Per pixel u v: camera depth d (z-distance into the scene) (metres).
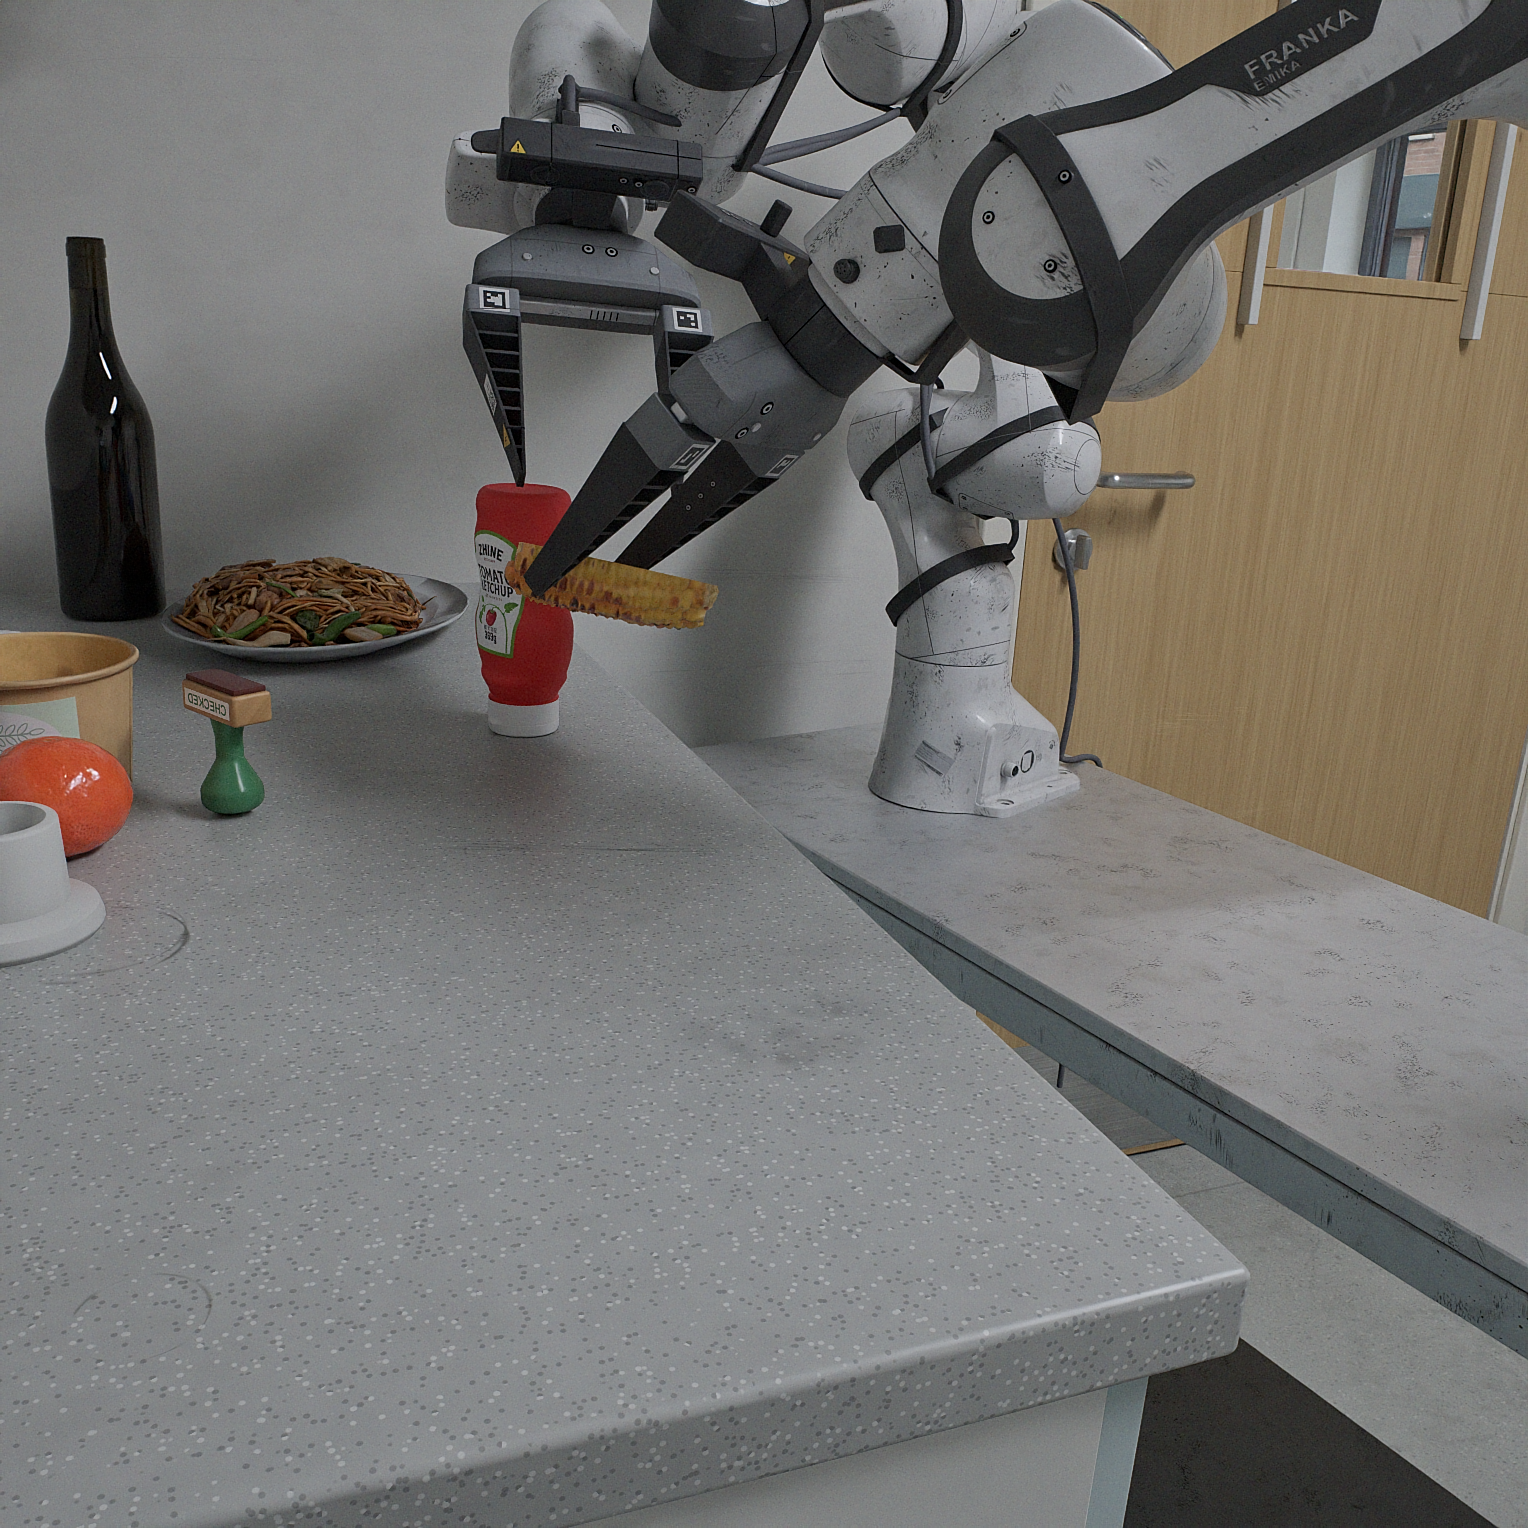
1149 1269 0.423
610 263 0.906
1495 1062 0.945
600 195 0.893
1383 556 1.932
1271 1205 2.006
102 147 1.253
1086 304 0.562
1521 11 0.510
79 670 0.800
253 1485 0.329
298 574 1.139
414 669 1.050
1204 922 1.147
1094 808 1.405
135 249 1.287
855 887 1.210
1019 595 1.736
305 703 0.952
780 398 0.714
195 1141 0.461
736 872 0.706
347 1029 0.537
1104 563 1.772
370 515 1.435
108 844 0.698
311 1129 0.472
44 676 0.799
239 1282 0.397
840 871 1.226
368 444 1.413
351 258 1.356
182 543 1.378
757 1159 0.469
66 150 1.244
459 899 0.658
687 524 0.839
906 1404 0.388
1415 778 2.081
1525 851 2.191
